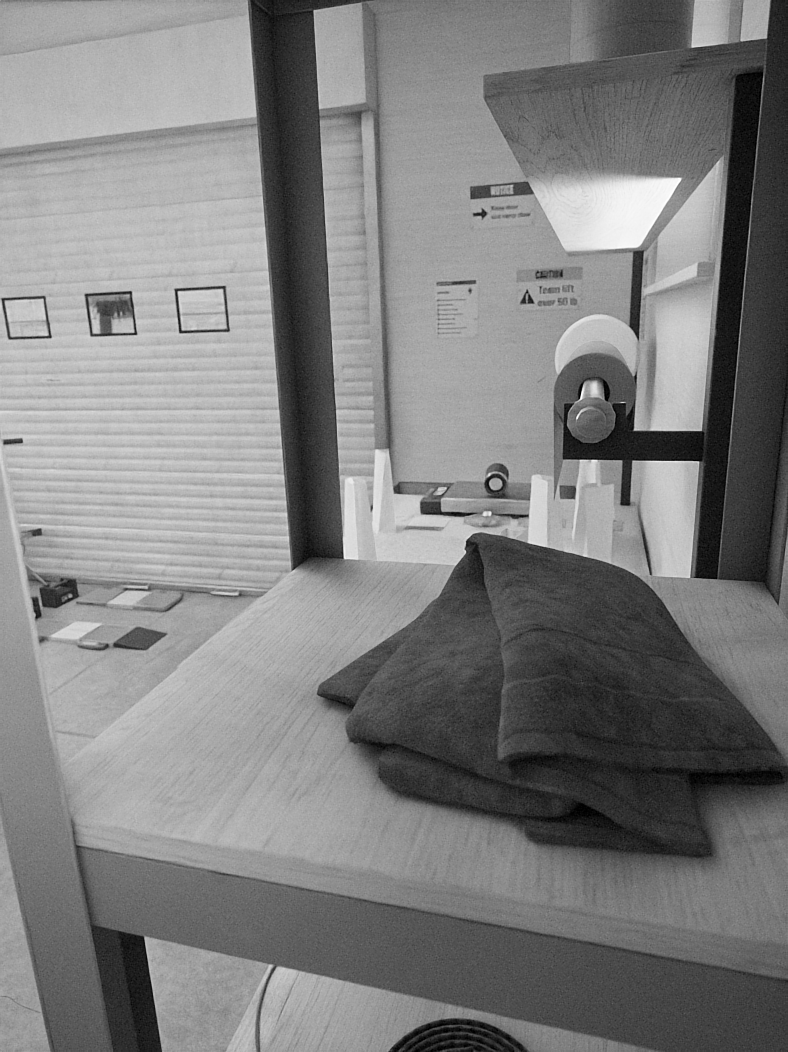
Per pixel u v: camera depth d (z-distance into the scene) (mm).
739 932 253
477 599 454
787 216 505
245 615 546
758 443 549
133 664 3386
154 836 315
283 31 562
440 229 3450
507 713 316
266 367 3832
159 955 1809
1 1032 1625
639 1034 274
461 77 3251
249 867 305
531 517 1724
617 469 3525
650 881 277
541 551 461
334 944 303
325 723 394
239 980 1731
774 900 266
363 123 3336
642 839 293
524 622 361
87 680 3249
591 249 2030
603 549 1620
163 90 3431
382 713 357
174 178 3718
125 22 3592
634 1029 274
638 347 1903
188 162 3675
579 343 1931
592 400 633
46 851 331
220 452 4030
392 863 291
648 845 290
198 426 4025
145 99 3466
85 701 3065
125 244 3879
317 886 297
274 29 563
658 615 412
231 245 3726
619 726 324
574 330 1926
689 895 269
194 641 3609
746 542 570
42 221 3976
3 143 3729
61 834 325
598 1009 276
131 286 3926
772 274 517
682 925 257
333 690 412
